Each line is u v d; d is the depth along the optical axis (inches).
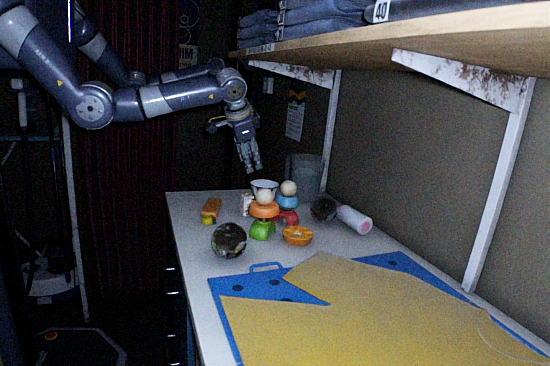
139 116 27.89
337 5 19.27
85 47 39.57
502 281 24.21
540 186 21.53
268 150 70.19
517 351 19.66
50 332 48.32
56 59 24.05
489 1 10.36
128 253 64.94
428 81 30.52
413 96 32.39
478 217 26.16
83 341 48.12
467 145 26.95
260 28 30.63
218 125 33.02
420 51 16.94
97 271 64.36
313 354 18.49
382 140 36.98
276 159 66.21
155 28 54.31
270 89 66.55
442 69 18.33
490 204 24.21
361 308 22.94
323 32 21.06
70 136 54.62
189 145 101.75
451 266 28.70
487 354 19.21
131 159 58.97
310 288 24.83
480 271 25.74
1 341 36.07
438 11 12.62
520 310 22.82
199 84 28.71
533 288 21.97
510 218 23.62
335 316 21.90
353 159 42.24
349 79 42.42
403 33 13.28
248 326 20.24
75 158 59.33
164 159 61.03
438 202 29.98
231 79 29.13
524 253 22.63
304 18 23.46
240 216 37.46
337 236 34.75
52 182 90.04
